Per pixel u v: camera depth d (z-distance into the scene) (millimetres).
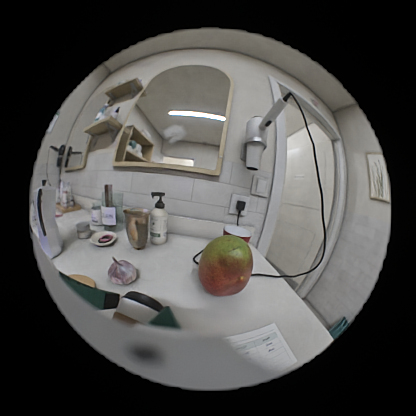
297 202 1059
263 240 439
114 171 349
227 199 409
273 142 378
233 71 273
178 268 213
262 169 397
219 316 110
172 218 391
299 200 1031
